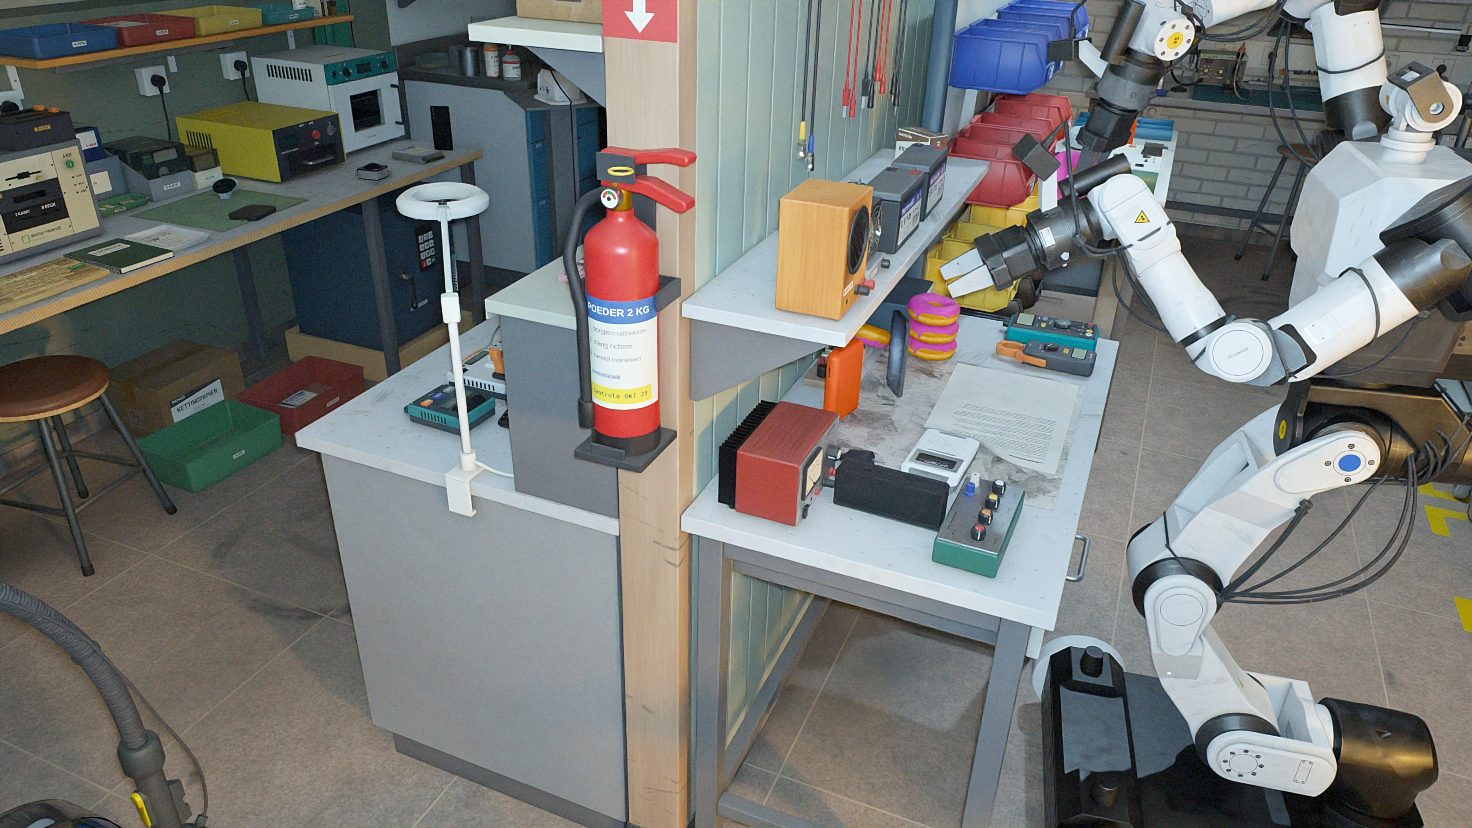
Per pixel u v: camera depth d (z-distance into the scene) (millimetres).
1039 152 1369
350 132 3493
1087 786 1825
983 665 2411
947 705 2292
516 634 1797
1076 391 1908
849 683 2347
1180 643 1712
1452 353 1400
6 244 2500
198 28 3111
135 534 2802
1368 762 1762
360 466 1772
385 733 2181
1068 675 2088
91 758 2103
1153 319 4347
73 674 2317
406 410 1849
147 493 2984
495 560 1735
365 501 1808
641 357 1308
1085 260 3533
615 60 1239
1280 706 1929
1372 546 2882
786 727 2222
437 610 1859
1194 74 4937
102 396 2664
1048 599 1358
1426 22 4618
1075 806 1795
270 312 3877
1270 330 1300
